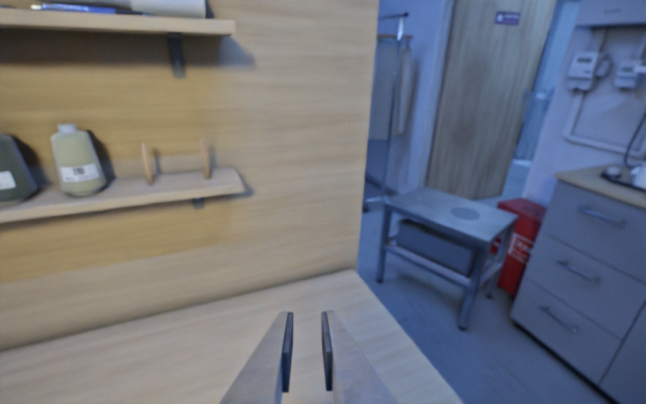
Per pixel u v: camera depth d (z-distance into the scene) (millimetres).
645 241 1211
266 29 623
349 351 100
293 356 671
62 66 531
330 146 773
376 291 2091
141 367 639
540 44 2924
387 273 2263
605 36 1579
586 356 1464
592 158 1704
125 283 716
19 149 553
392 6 3001
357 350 100
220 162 690
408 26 2843
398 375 638
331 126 754
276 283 875
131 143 613
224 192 610
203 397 588
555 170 1884
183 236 724
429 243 1868
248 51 626
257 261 824
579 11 1563
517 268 1951
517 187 3795
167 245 718
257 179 737
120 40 546
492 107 3005
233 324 744
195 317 760
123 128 598
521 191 3687
